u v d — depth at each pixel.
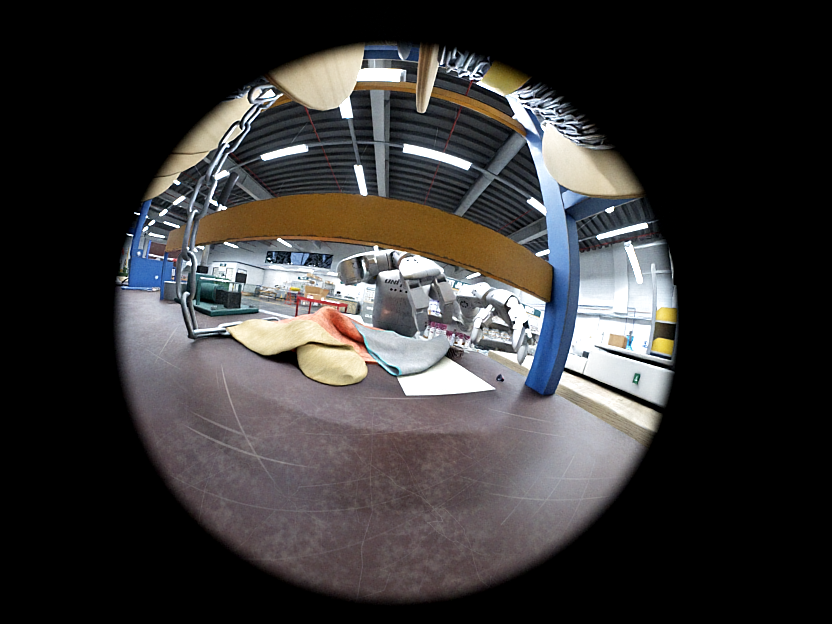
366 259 0.352
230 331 0.125
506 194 3.129
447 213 0.132
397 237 0.133
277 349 0.129
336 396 0.099
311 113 1.203
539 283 0.146
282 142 1.826
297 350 0.134
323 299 2.419
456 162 1.884
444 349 0.238
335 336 0.207
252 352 0.116
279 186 3.846
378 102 0.996
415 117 1.496
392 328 0.529
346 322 0.231
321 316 0.203
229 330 0.125
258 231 0.121
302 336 0.145
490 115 0.103
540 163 0.113
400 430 0.079
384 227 0.131
